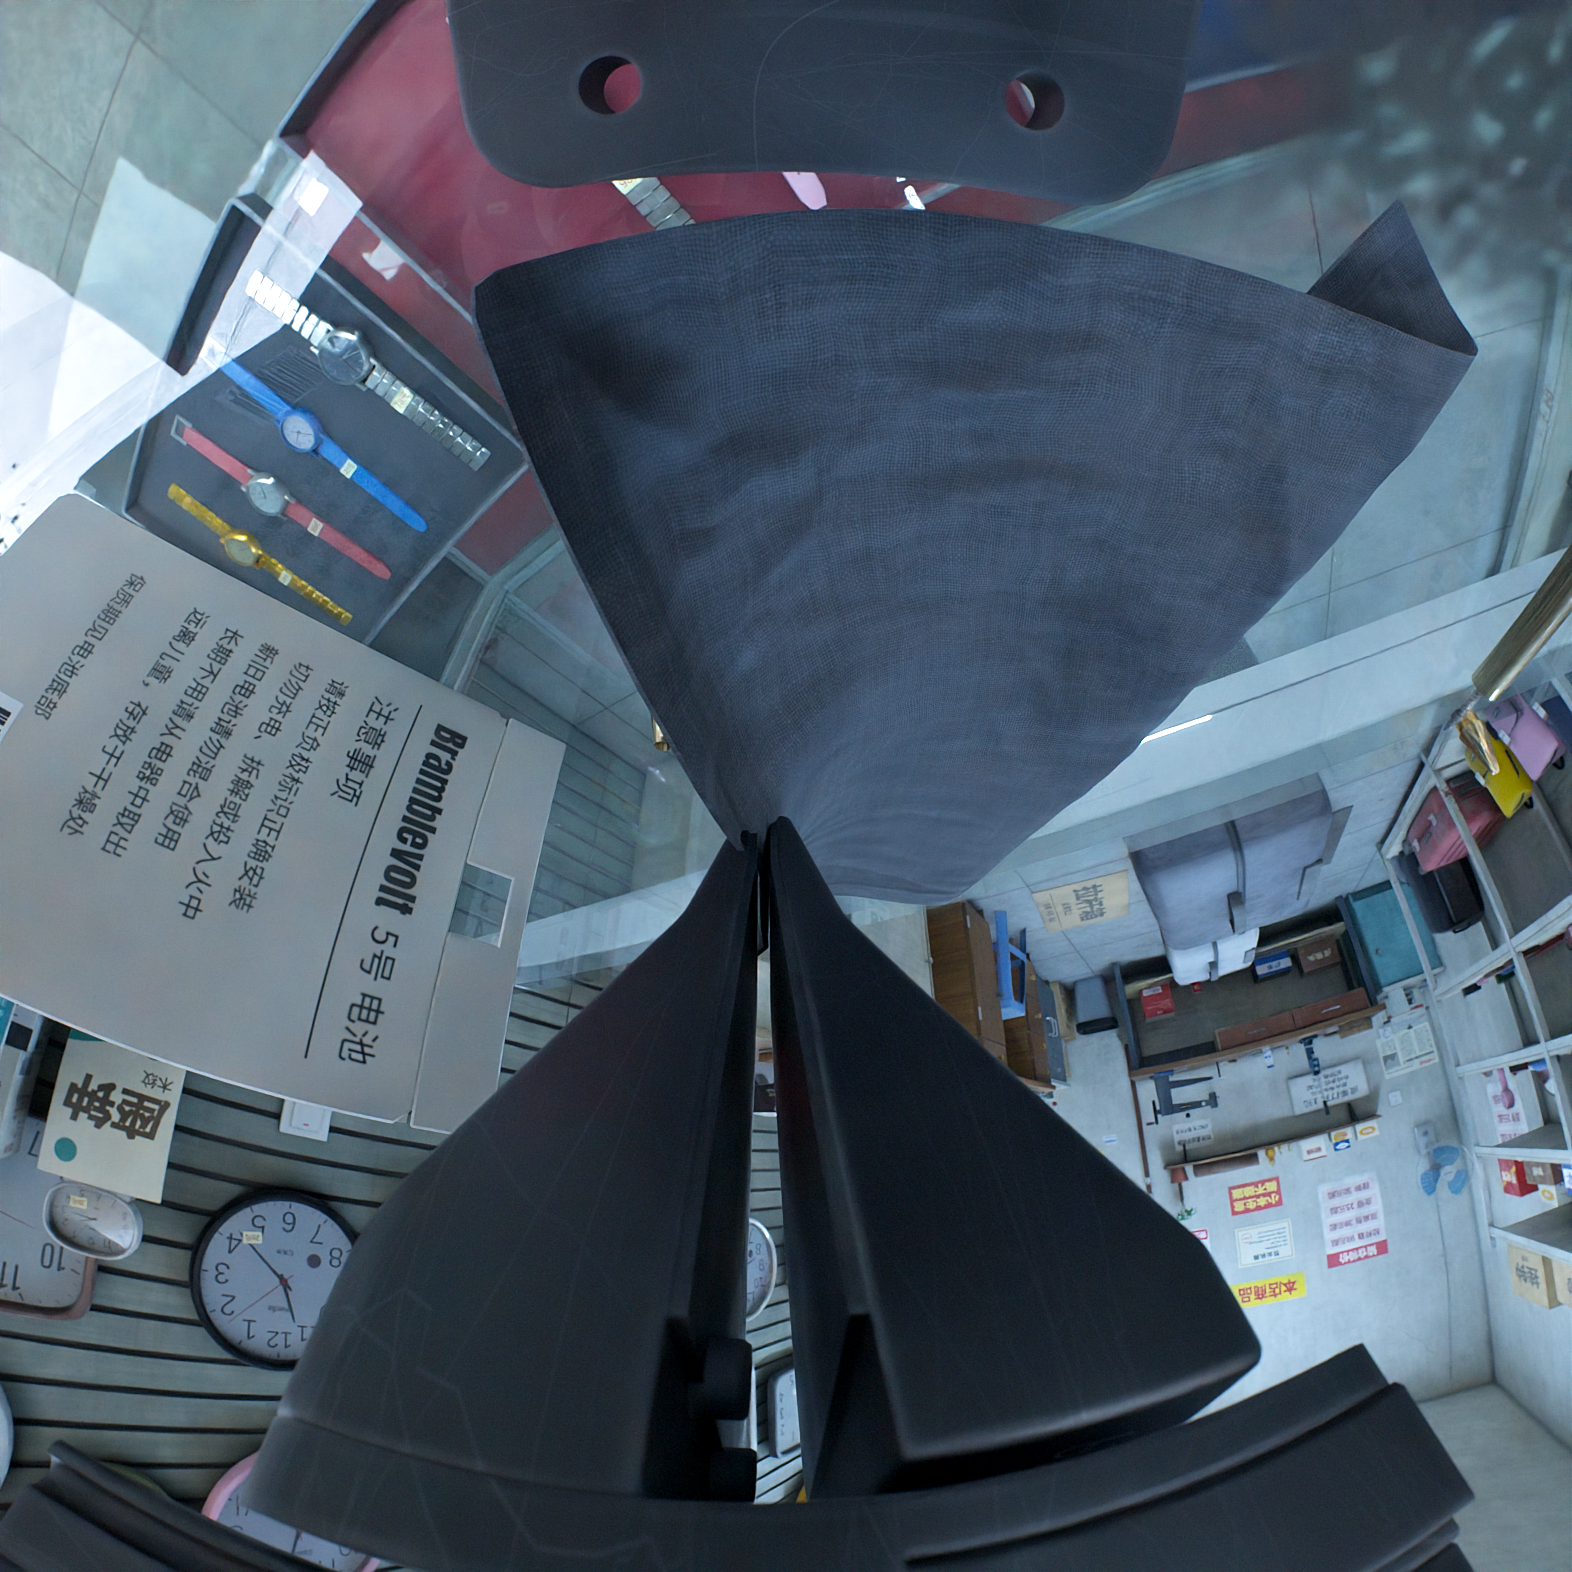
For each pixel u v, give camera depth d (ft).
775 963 0.239
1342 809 6.952
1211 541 0.265
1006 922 9.150
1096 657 0.348
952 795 0.451
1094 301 0.196
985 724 0.389
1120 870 8.179
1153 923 10.185
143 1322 1.268
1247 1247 8.821
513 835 0.387
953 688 0.362
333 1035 0.258
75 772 0.193
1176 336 0.197
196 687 0.259
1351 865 8.667
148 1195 1.334
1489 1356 4.629
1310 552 0.249
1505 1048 5.826
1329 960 10.015
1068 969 12.277
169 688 0.246
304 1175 2.322
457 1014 0.313
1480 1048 6.655
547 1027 4.095
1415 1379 5.301
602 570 0.189
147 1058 1.565
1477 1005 6.763
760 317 0.194
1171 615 0.308
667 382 0.187
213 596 0.278
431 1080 0.286
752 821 0.280
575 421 0.166
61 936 0.168
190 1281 1.502
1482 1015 6.592
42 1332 0.871
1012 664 0.360
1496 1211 5.578
